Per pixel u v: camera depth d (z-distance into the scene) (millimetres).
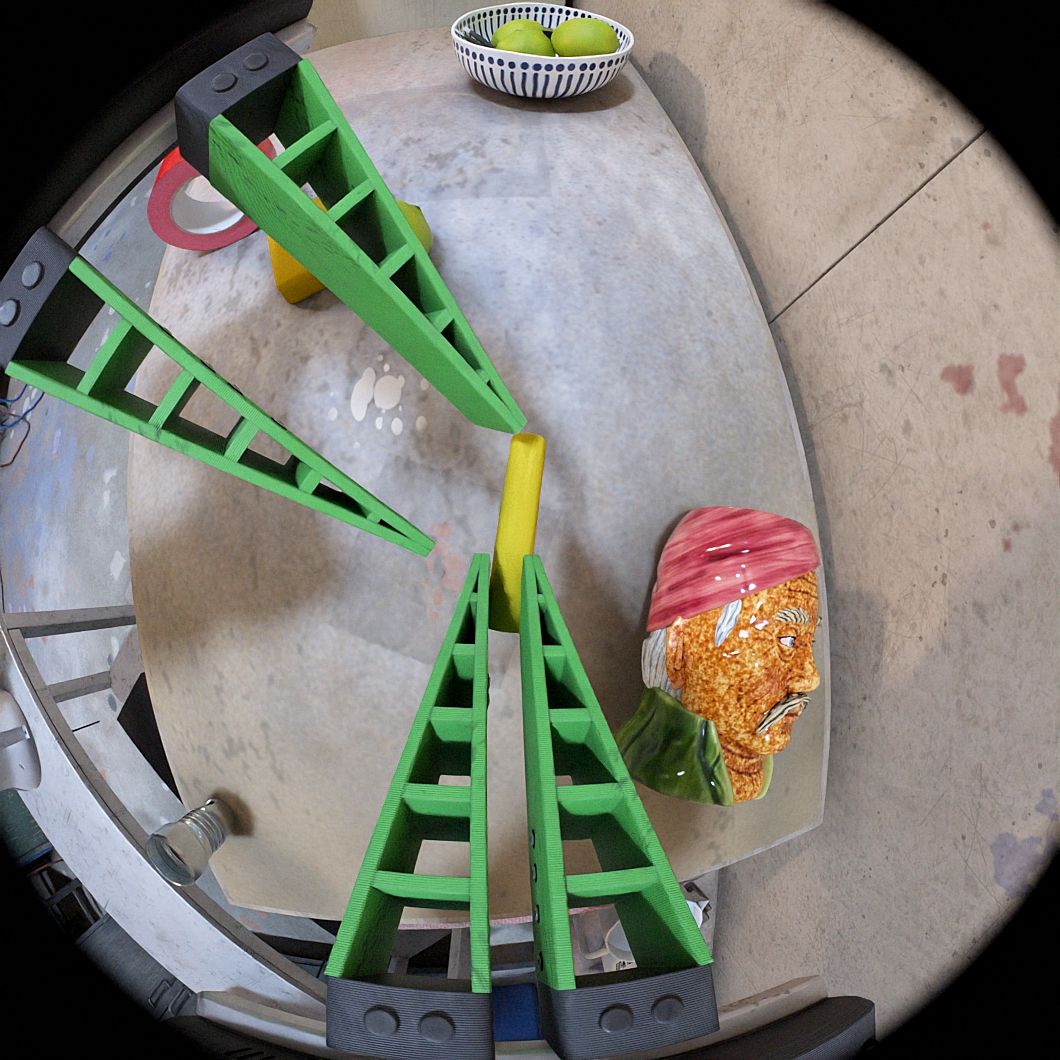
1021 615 149
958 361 176
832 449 329
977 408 170
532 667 84
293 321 312
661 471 325
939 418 205
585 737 79
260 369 307
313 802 288
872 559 297
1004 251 107
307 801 288
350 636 301
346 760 294
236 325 308
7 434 969
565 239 334
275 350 309
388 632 303
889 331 229
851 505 316
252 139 56
